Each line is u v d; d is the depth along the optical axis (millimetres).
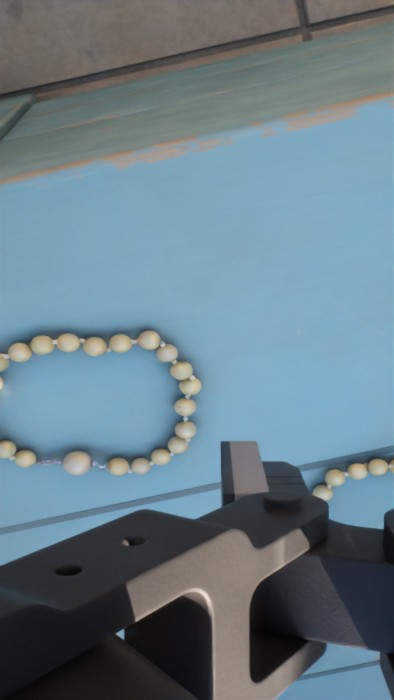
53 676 61
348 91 322
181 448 229
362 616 94
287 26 651
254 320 215
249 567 83
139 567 70
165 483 244
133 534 78
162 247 200
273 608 98
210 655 79
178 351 218
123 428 231
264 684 89
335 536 101
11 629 56
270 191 194
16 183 188
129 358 218
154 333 209
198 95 424
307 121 186
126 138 333
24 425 227
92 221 194
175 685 61
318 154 190
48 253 198
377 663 306
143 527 80
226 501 109
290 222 199
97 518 250
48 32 637
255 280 208
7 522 247
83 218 194
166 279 205
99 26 638
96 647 65
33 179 188
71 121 439
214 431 235
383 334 221
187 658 81
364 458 246
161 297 208
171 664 82
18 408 224
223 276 206
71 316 209
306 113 187
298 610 97
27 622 57
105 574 68
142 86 550
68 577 68
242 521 94
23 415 225
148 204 193
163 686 60
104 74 661
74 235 196
